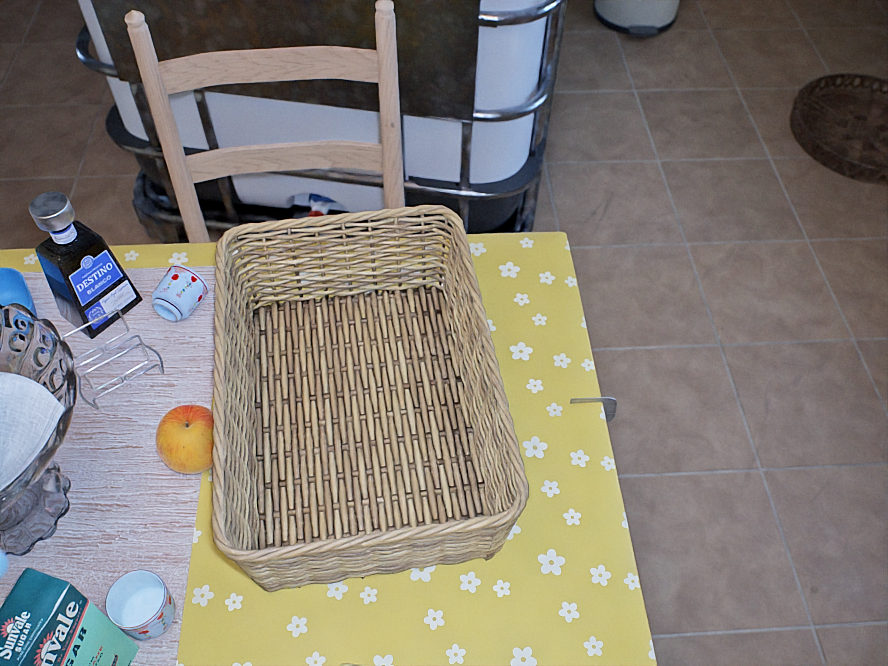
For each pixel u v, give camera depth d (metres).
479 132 1.619
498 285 1.002
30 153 2.266
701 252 2.067
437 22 1.393
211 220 1.943
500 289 0.998
